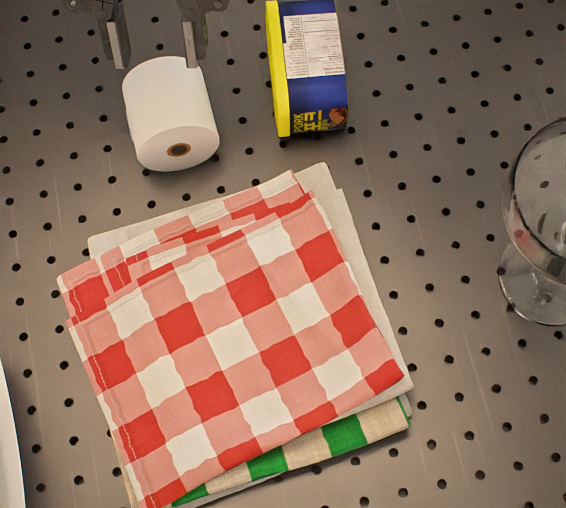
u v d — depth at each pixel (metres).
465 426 0.605
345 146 0.677
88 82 0.702
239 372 0.603
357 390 0.585
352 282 0.616
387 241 0.651
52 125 0.690
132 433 0.599
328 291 0.620
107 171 0.675
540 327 0.626
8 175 0.677
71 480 0.599
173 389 0.601
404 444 0.602
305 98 0.637
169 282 0.626
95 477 0.599
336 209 0.639
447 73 0.697
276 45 0.645
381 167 0.671
